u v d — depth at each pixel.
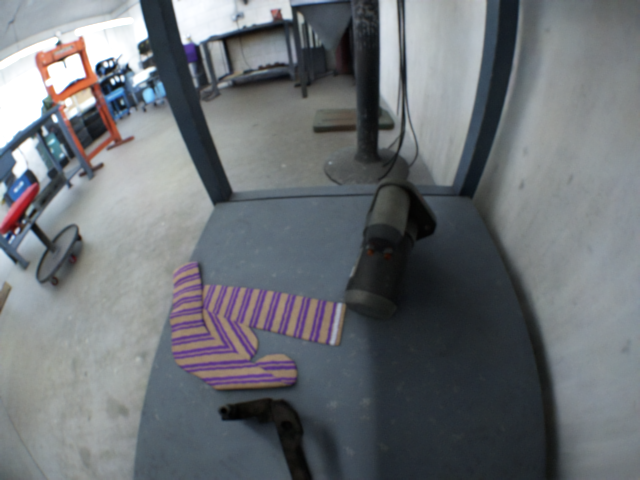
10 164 0.556
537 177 0.307
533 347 0.296
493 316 0.314
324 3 1.191
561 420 0.157
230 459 0.209
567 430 0.133
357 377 0.289
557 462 0.111
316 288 0.394
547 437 0.168
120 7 3.123
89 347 0.477
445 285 0.369
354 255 0.433
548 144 0.260
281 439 0.187
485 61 0.290
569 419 0.141
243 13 2.224
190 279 0.417
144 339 0.517
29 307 0.561
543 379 0.242
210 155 0.487
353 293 0.301
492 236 0.488
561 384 0.193
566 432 0.132
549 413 0.193
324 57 2.631
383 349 0.312
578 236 0.214
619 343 0.102
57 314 0.553
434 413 0.236
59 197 1.506
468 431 0.205
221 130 1.522
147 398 0.260
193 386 0.284
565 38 0.124
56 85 2.560
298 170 0.997
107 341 0.501
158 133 1.903
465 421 0.216
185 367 0.303
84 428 0.282
